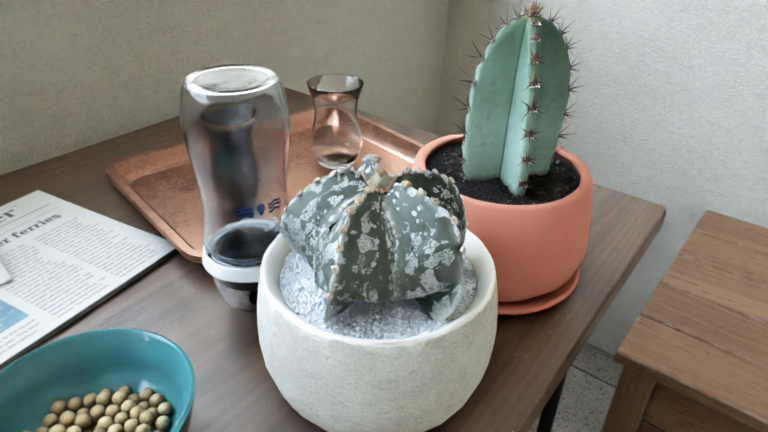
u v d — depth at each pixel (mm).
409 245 297
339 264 285
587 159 1258
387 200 310
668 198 1180
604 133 1210
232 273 399
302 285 338
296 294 332
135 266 483
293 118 745
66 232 525
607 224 573
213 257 413
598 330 1420
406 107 1334
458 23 1323
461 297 334
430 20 1288
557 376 404
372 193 305
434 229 294
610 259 521
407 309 324
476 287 346
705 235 1026
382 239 297
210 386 383
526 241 405
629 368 772
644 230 565
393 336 305
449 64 1383
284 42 974
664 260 1239
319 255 304
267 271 336
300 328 298
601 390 1322
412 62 1290
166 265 495
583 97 1208
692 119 1091
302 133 740
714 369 749
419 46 1290
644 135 1160
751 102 1019
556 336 433
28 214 550
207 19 843
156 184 613
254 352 410
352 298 294
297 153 688
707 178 1117
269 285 324
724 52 1015
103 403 342
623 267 511
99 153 677
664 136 1136
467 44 1330
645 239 553
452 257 295
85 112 749
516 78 405
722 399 707
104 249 504
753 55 989
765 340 798
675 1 1031
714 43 1019
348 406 306
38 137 714
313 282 341
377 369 293
